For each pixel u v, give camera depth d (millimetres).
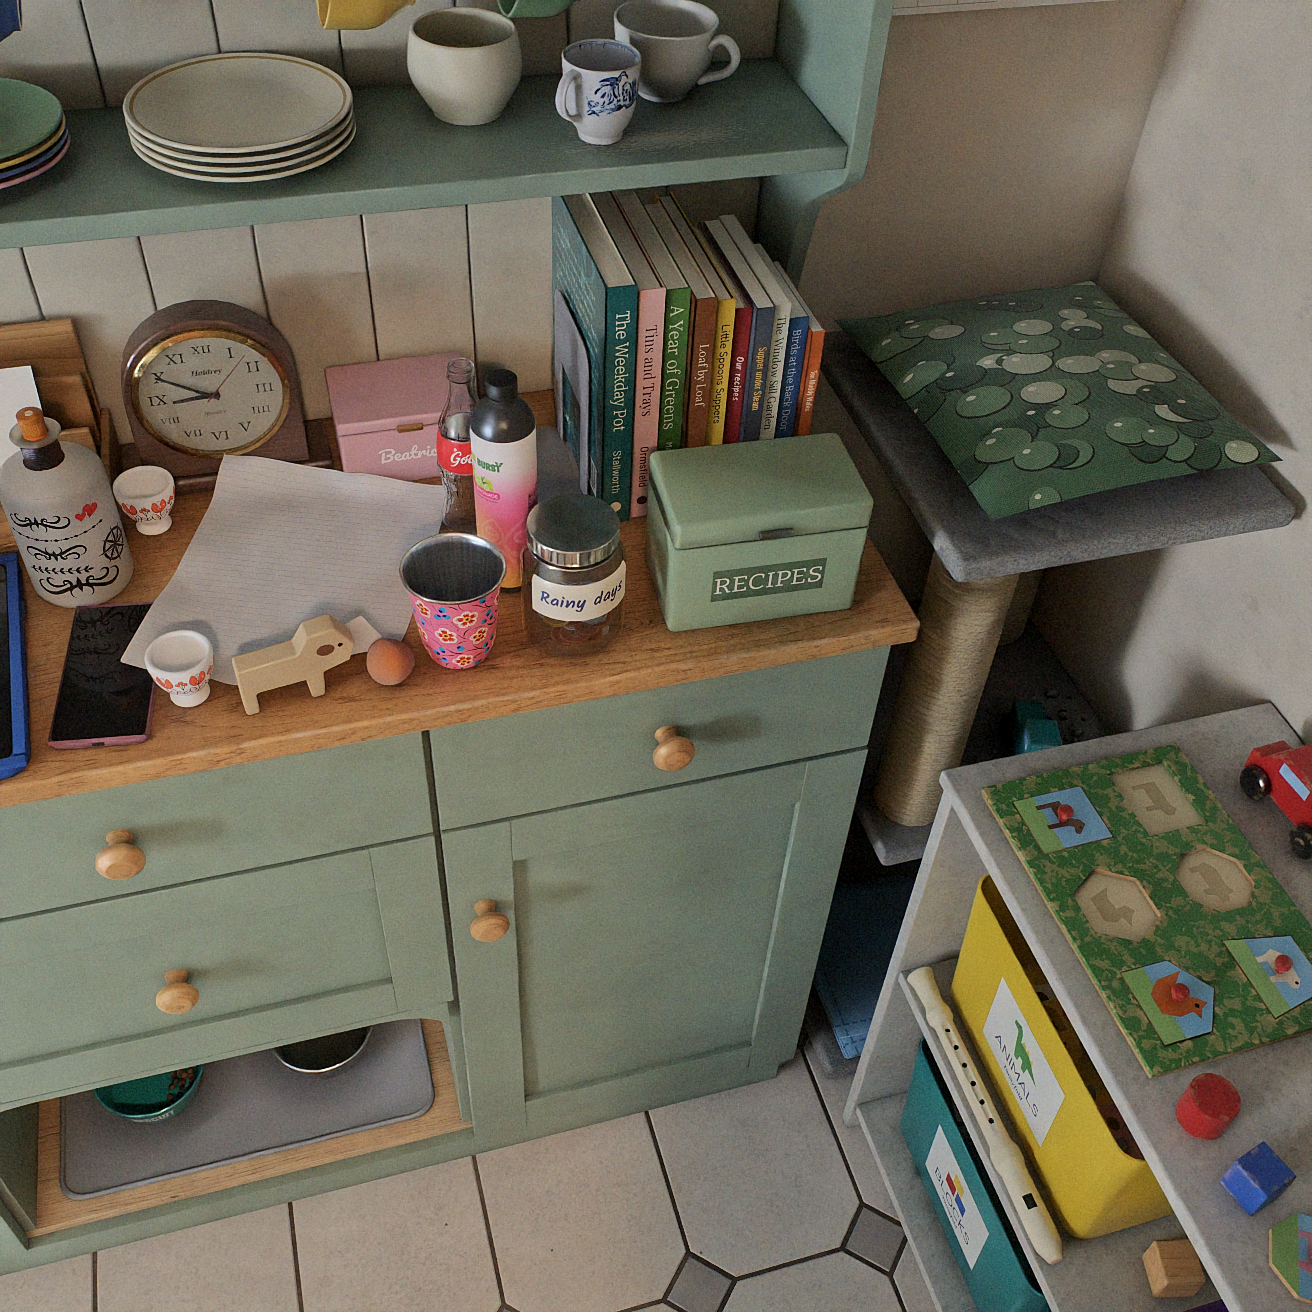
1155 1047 1099
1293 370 1278
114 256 1198
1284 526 1327
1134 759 1312
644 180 1091
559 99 1051
